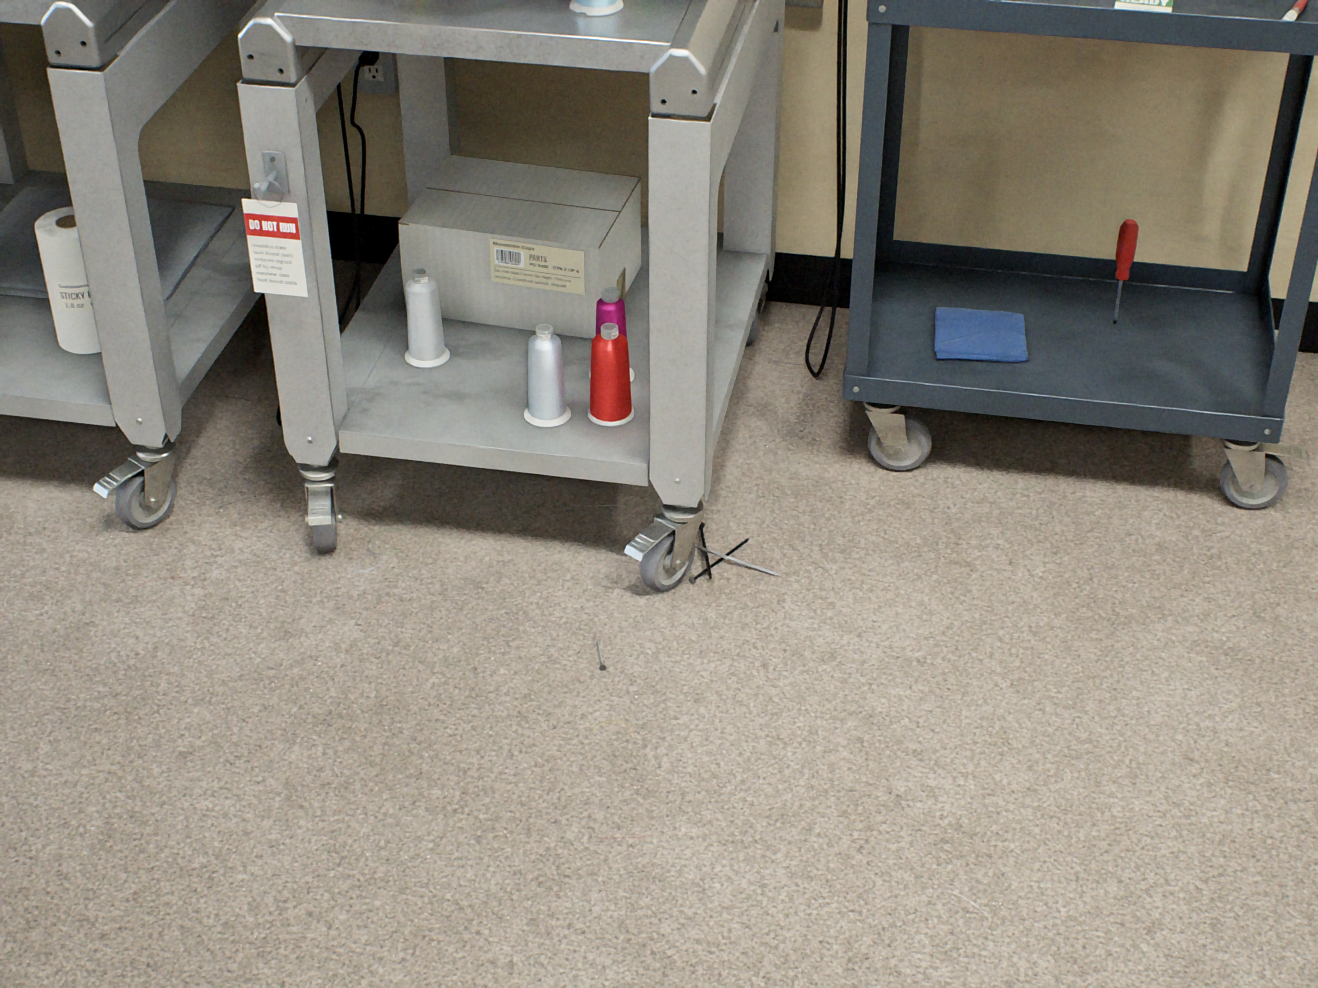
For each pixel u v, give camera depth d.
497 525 3.015
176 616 2.840
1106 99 3.222
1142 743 2.623
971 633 2.807
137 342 2.822
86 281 2.950
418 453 2.846
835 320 3.504
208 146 3.599
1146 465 3.141
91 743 2.626
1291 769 2.583
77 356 3.014
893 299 3.259
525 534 2.997
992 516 3.032
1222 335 3.166
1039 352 3.125
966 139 3.309
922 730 2.644
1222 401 3.010
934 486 3.096
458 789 2.555
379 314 3.114
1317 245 2.734
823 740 2.628
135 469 2.941
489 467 2.836
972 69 3.236
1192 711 2.673
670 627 2.818
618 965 2.319
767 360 3.396
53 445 3.191
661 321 2.634
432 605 2.859
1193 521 3.021
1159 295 3.268
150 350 2.826
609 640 2.795
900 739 2.630
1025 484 3.100
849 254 3.477
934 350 3.130
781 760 2.598
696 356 2.655
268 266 2.659
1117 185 3.305
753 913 2.383
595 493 3.082
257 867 2.445
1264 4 2.707
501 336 3.059
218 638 2.800
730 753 2.609
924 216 3.406
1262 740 2.627
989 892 2.410
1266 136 3.207
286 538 2.990
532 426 2.858
